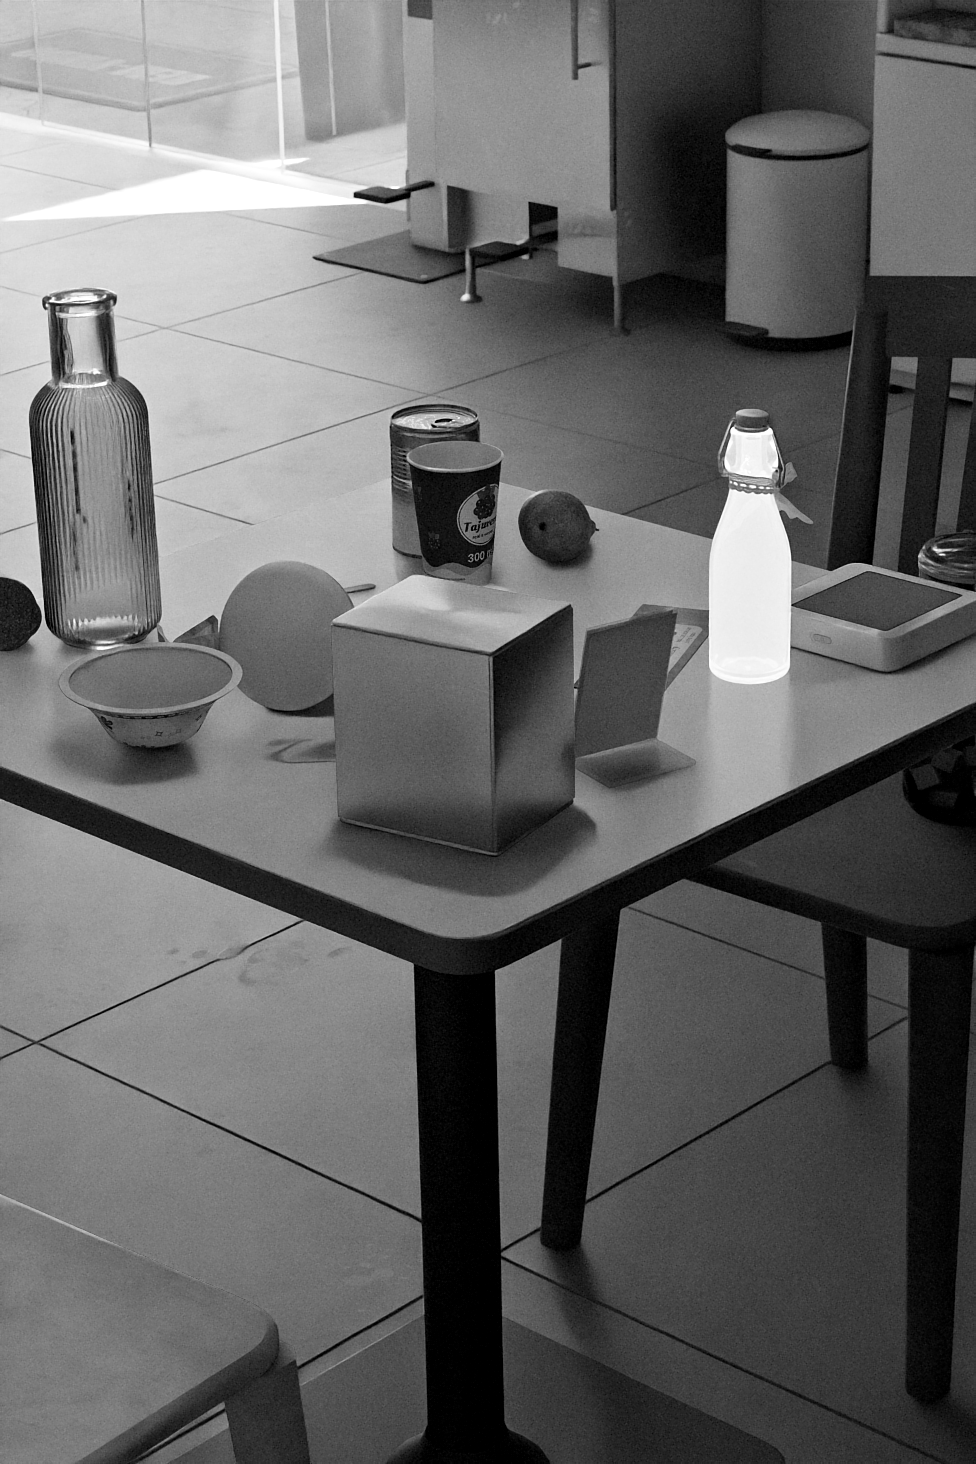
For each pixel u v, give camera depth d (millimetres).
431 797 2289
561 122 6030
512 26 6043
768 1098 3520
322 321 6273
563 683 2314
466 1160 2737
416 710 2271
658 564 2807
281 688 2515
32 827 4187
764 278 5992
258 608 2519
